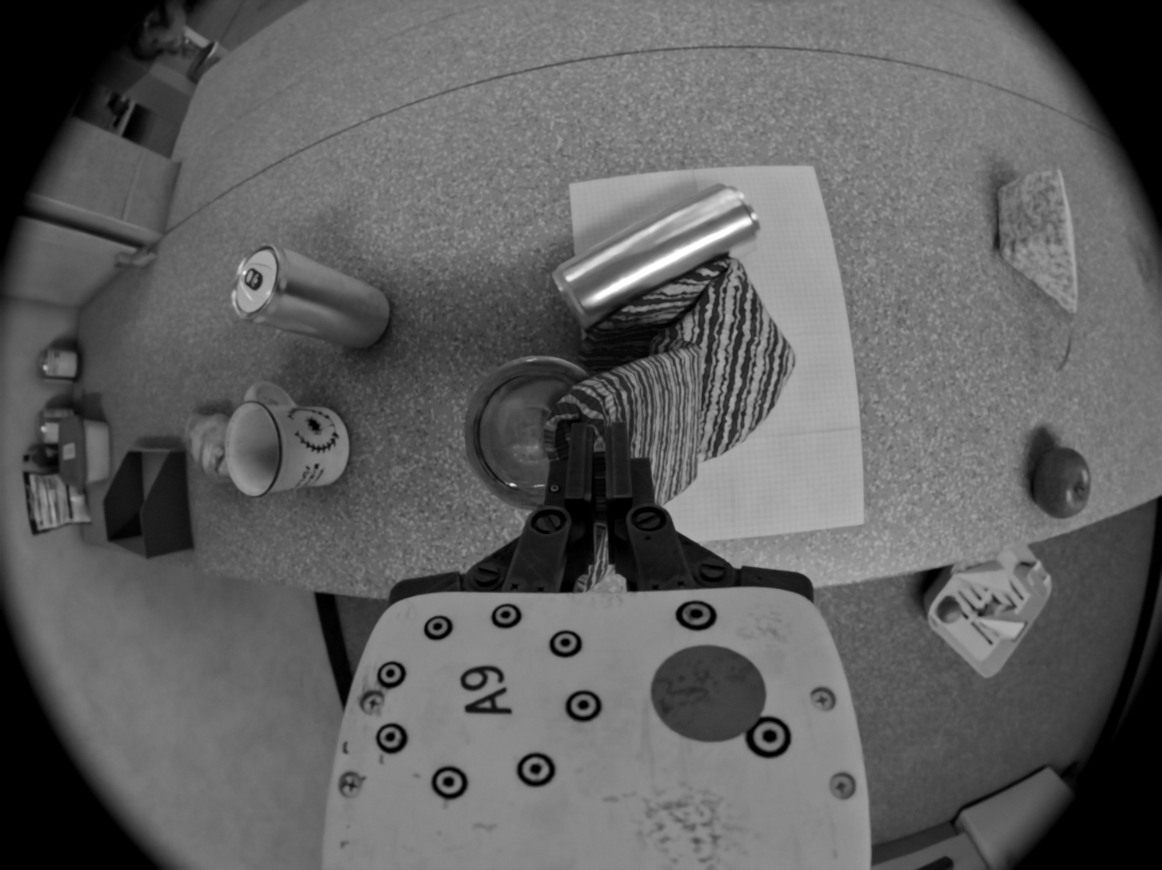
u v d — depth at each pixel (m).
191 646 0.818
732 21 0.340
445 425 0.390
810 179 0.334
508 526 0.381
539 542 0.120
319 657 1.309
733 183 0.346
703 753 0.063
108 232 0.393
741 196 0.296
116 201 0.372
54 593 0.448
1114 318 0.265
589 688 0.076
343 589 0.412
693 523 0.355
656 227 0.303
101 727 0.449
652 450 0.227
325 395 0.413
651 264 0.304
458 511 0.389
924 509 0.322
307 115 0.428
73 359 0.517
